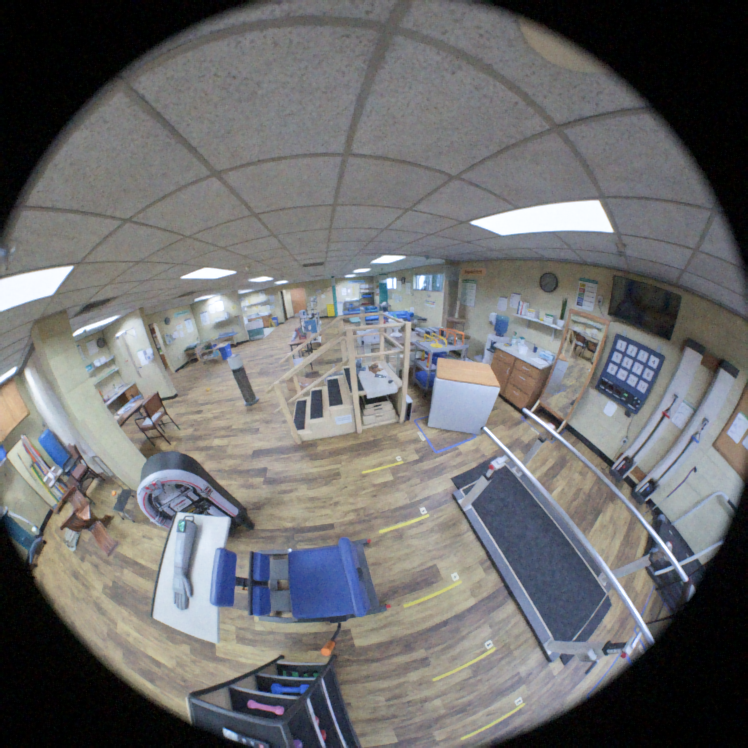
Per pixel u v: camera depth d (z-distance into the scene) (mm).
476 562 811
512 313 2592
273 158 373
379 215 1224
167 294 2155
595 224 369
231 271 2467
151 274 973
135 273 728
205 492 786
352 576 412
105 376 1607
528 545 752
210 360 5389
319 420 2095
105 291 558
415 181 667
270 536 1085
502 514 1086
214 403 2922
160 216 367
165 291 1890
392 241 2155
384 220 1348
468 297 3609
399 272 6821
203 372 4409
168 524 537
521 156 250
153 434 1937
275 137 260
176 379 4087
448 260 3541
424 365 2827
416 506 1369
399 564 922
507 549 799
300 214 1042
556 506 519
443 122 218
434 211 1068
